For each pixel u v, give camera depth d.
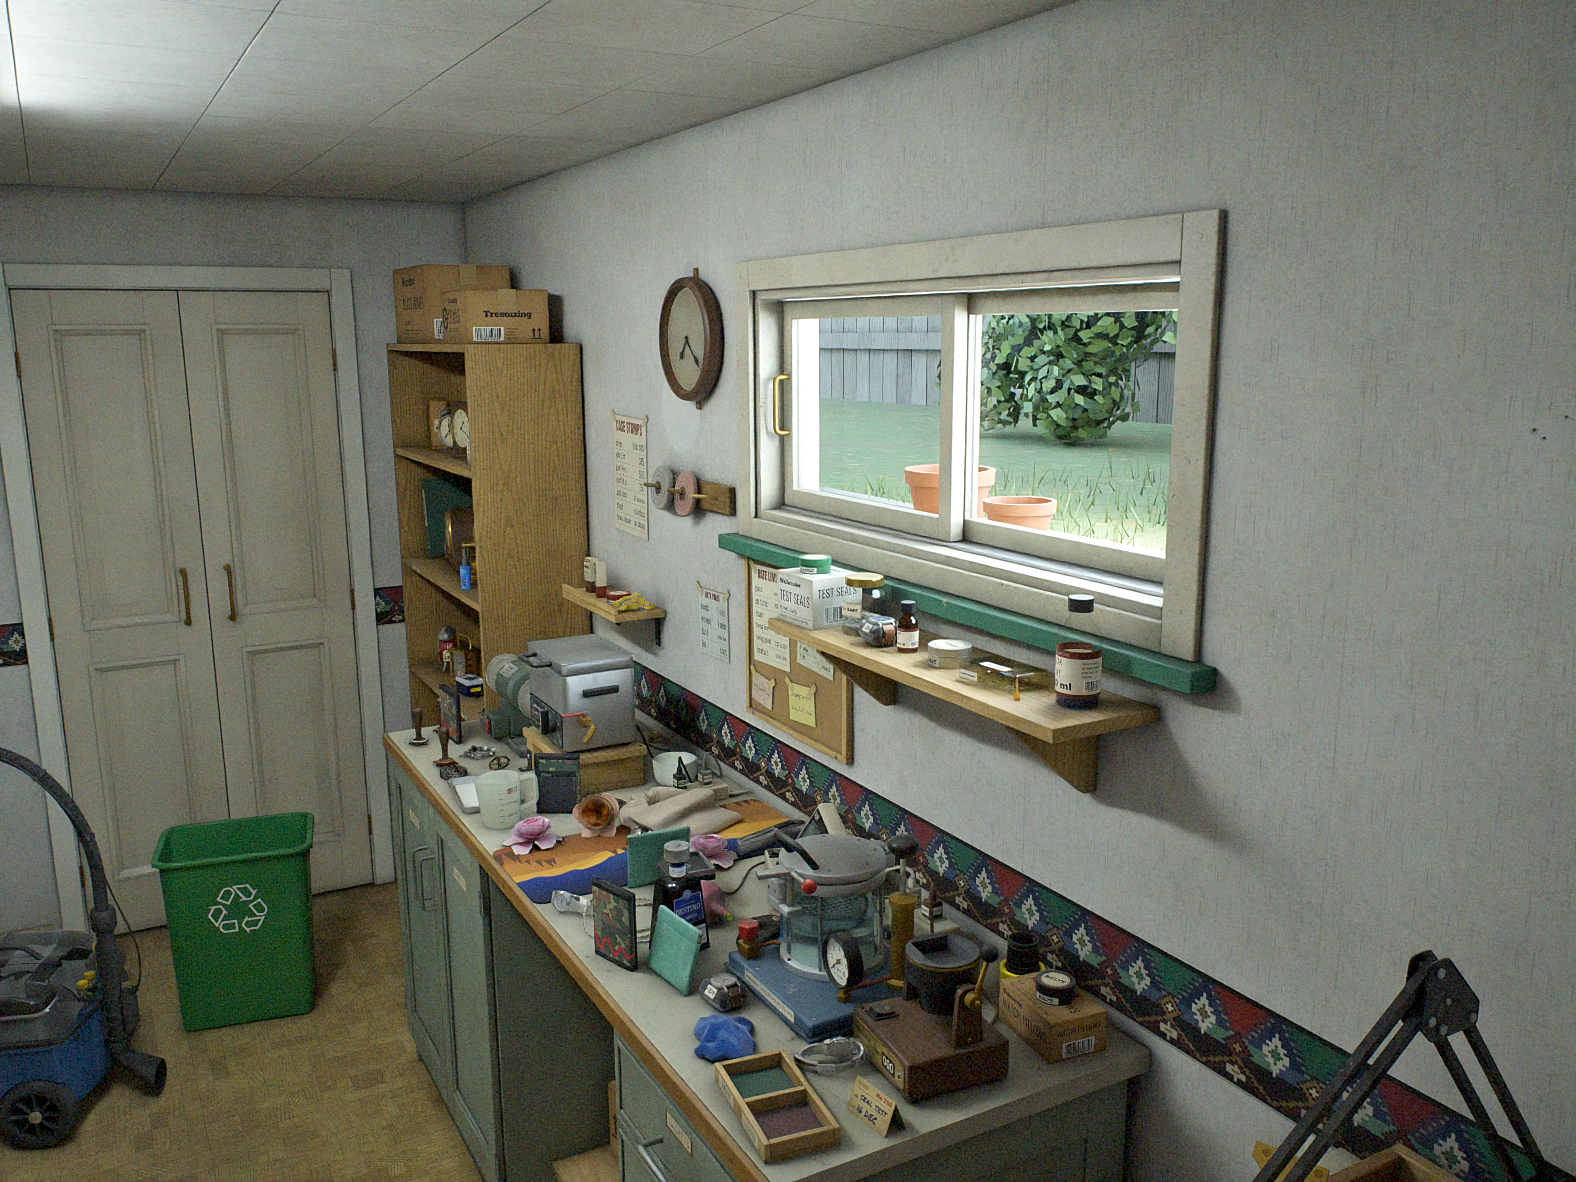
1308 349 1.429
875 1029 1.708
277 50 1.929
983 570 1.989
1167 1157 1.762
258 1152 2.980
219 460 3.964
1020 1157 1.696
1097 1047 1.755
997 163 1.854
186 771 4.081
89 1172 2.913
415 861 2.885
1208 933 1.652
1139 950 1.767
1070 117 1.715
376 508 4.217
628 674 2.759
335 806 4.325
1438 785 1.345
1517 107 1.201
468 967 2.721
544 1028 2.636
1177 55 1.546
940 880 2.175
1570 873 1.233
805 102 2.291
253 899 3.464
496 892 2.532
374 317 4.111
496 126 2.646
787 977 1.908
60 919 3.969
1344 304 1.383
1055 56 1.728
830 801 2.477
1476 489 1.275
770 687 2.614
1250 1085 1.617
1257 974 1.588
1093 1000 1.777
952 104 1.930
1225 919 1.624
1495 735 1.285
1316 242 1.405
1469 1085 1.133
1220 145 1.505
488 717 3.103
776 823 2.579
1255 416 1.501
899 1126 1.597
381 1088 3.230
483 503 3.318
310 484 4.105
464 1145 3.000
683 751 3.039
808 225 2.326
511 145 2.911
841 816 2.446
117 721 3.958
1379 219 1.337
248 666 4.107
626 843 2.272
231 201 3.856
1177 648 1.631
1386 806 1.403
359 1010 3.605
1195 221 1.534
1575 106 1.156
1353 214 1.362
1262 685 1.534
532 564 3.410
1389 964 1.420
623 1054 1.882
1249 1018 1.606
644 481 3.101
